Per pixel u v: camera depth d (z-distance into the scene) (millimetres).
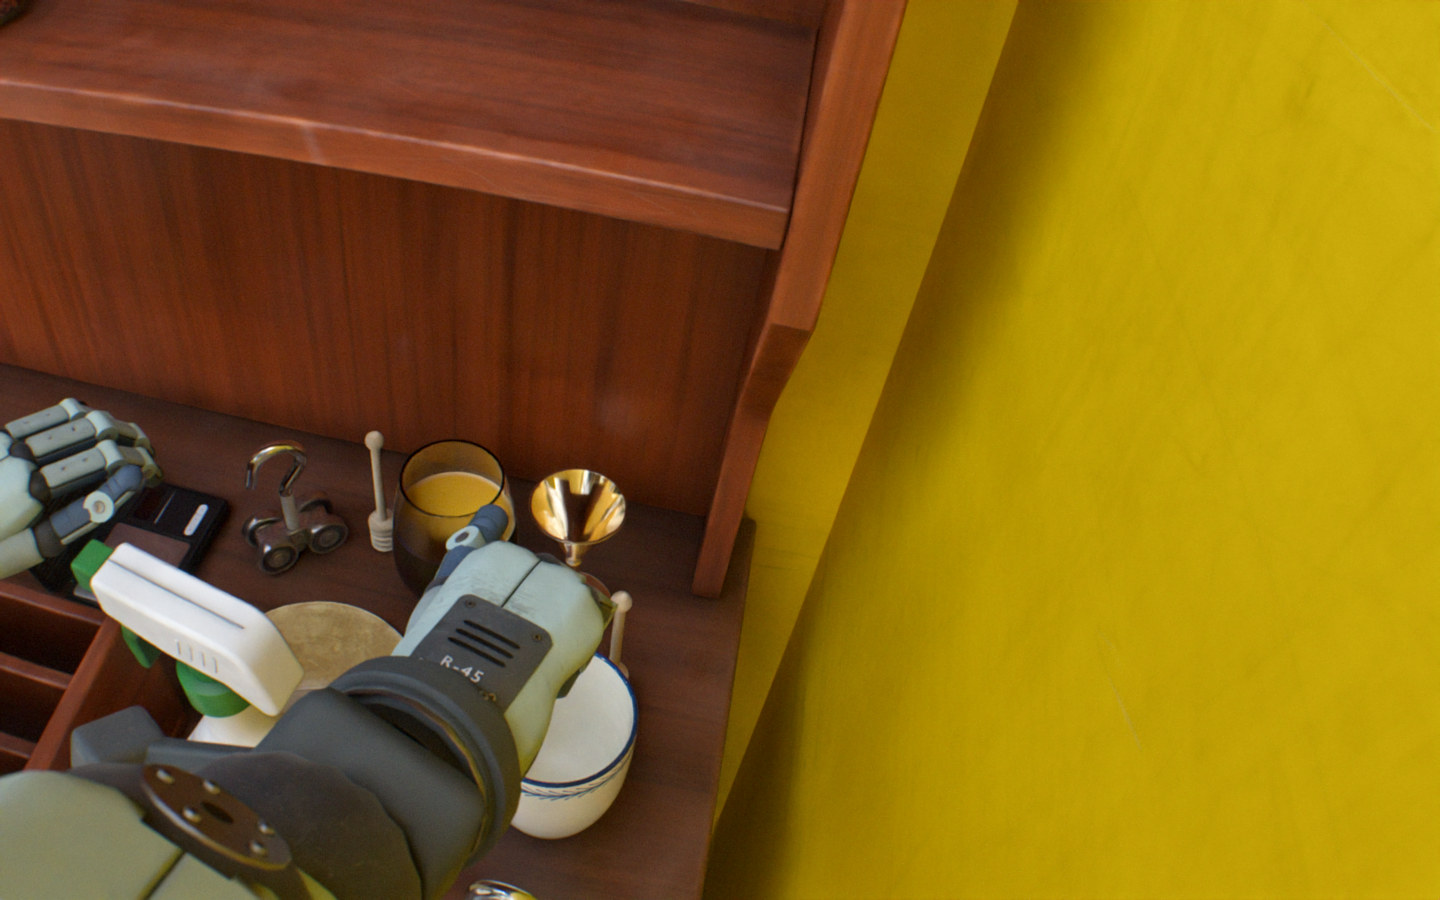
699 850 609
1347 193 186
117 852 123
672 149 401
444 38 441
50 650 555
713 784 641
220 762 215
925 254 636
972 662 382
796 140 421
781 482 798
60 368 767
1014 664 335
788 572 875
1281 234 212
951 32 531
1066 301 358
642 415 719
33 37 403
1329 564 173
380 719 260
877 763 496
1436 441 148
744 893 857
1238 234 233
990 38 530
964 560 424
